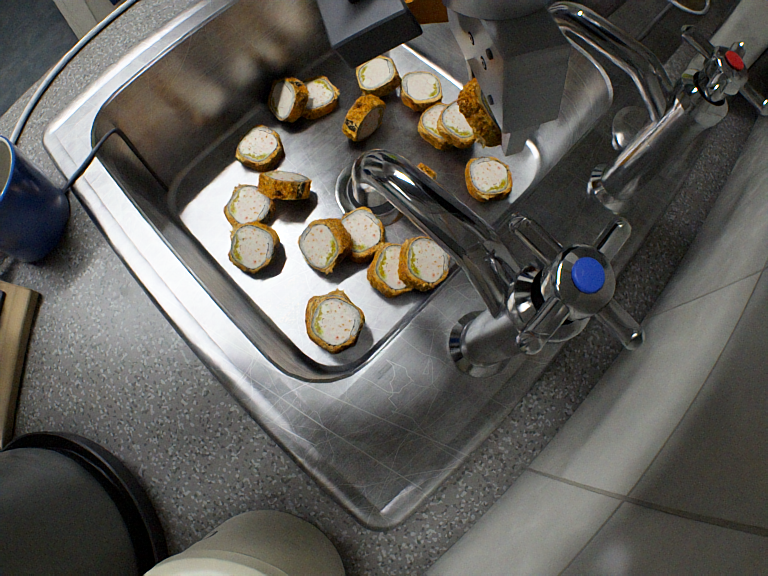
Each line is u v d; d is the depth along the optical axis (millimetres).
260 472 329
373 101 538
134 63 410
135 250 364
